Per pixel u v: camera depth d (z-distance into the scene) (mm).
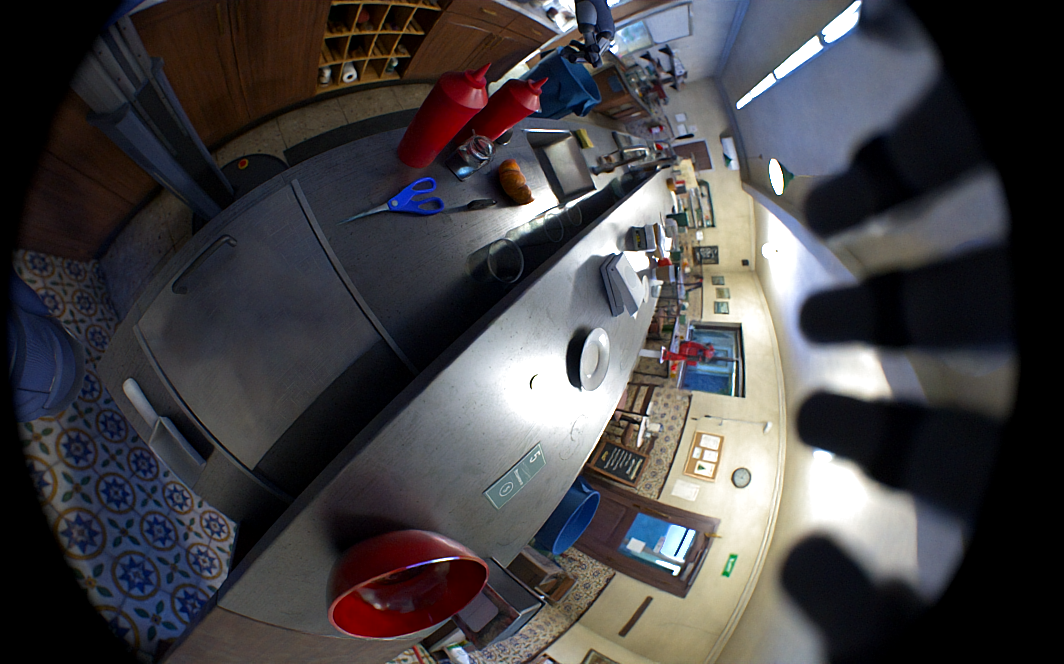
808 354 1234
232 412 141
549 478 365
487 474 263
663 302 5191
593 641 647
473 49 770
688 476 2019
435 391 214
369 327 306
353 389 296
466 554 150
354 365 298
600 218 479
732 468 1694
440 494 215
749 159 2351
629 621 792
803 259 1311
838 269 530
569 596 1361
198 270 101
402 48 548
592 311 420
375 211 293
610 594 1210
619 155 1057
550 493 375
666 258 777
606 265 434
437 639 348
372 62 614
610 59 1604
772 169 781
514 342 285
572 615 1109
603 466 2514
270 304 196
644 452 2682
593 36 123
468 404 242
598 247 433
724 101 1998
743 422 2039
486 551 265
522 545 331
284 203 189
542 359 324
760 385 2211
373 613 85
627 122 3890
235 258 147
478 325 268
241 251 153
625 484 2273
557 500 398
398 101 919
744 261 4055
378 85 768
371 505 157
